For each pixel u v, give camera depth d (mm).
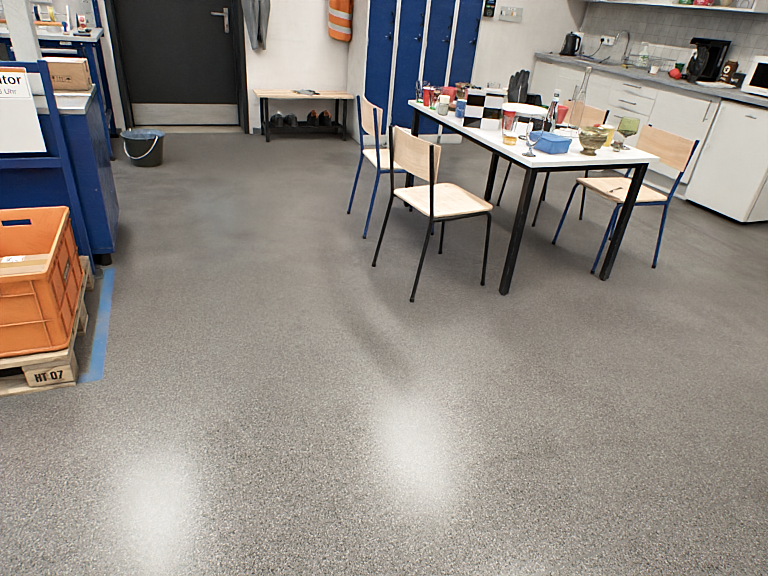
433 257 3048
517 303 2659
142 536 1397
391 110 5063
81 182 2388
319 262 2872
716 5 4457
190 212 3326
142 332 2183
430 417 1885
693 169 4269
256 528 1445
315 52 5008
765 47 4157
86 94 2484
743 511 1635
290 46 4898
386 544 1436
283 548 1401
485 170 4720
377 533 1463
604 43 5592
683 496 1667
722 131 3985
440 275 2857
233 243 2988
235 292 2523
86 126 2282
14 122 2112
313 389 1963
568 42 5641
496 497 1603
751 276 3189
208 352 2104
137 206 3339
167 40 4771
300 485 1582
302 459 1669
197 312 2346
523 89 3096
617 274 3056
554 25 5804
